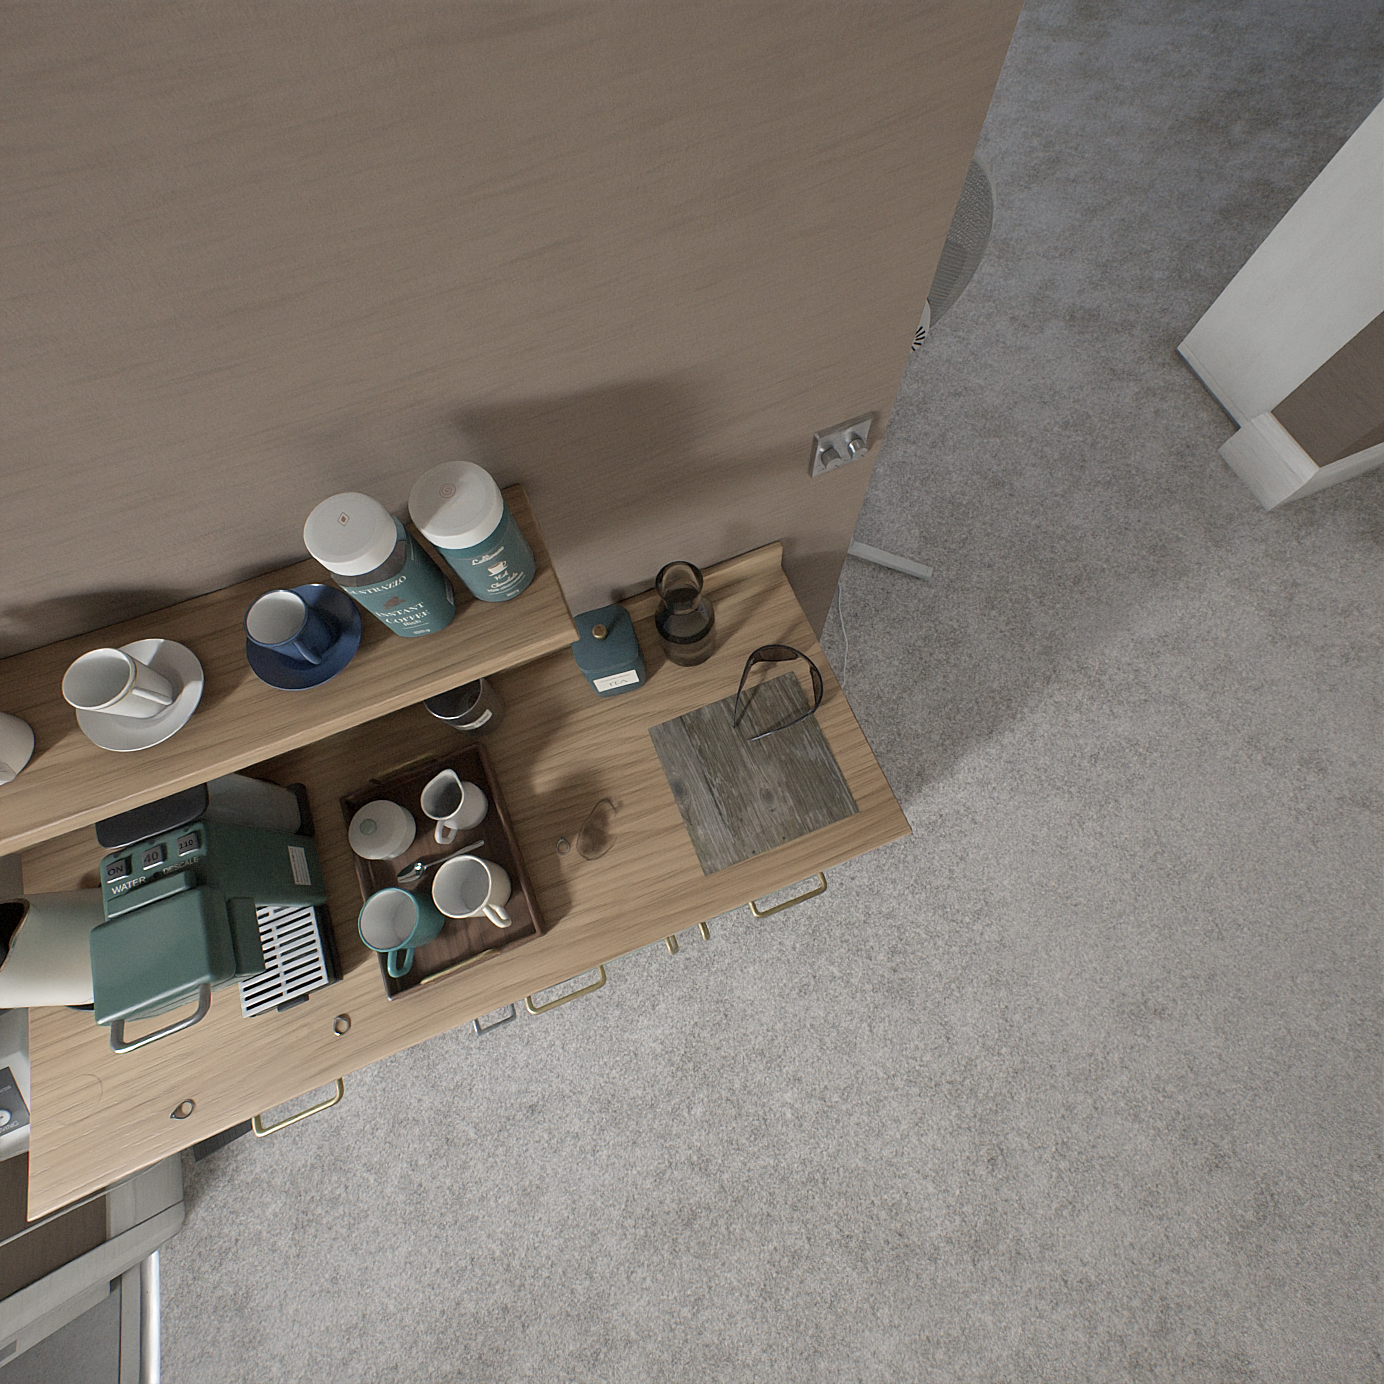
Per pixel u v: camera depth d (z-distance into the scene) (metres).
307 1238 1.671
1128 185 2.554
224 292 0.486
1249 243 2.439
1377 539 2.080
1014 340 2.382
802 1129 1.680
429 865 1.009
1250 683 1.966
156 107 0.401
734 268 0.618
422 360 0.582
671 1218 1.638
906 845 1.876
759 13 0.463
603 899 1.000
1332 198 1.831
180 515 0.634
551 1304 1.603
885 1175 1.642
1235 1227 1.590
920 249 0.684
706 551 1.051
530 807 1.048
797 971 1.790
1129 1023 1.716
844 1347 1.552
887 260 0.679
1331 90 2.606
